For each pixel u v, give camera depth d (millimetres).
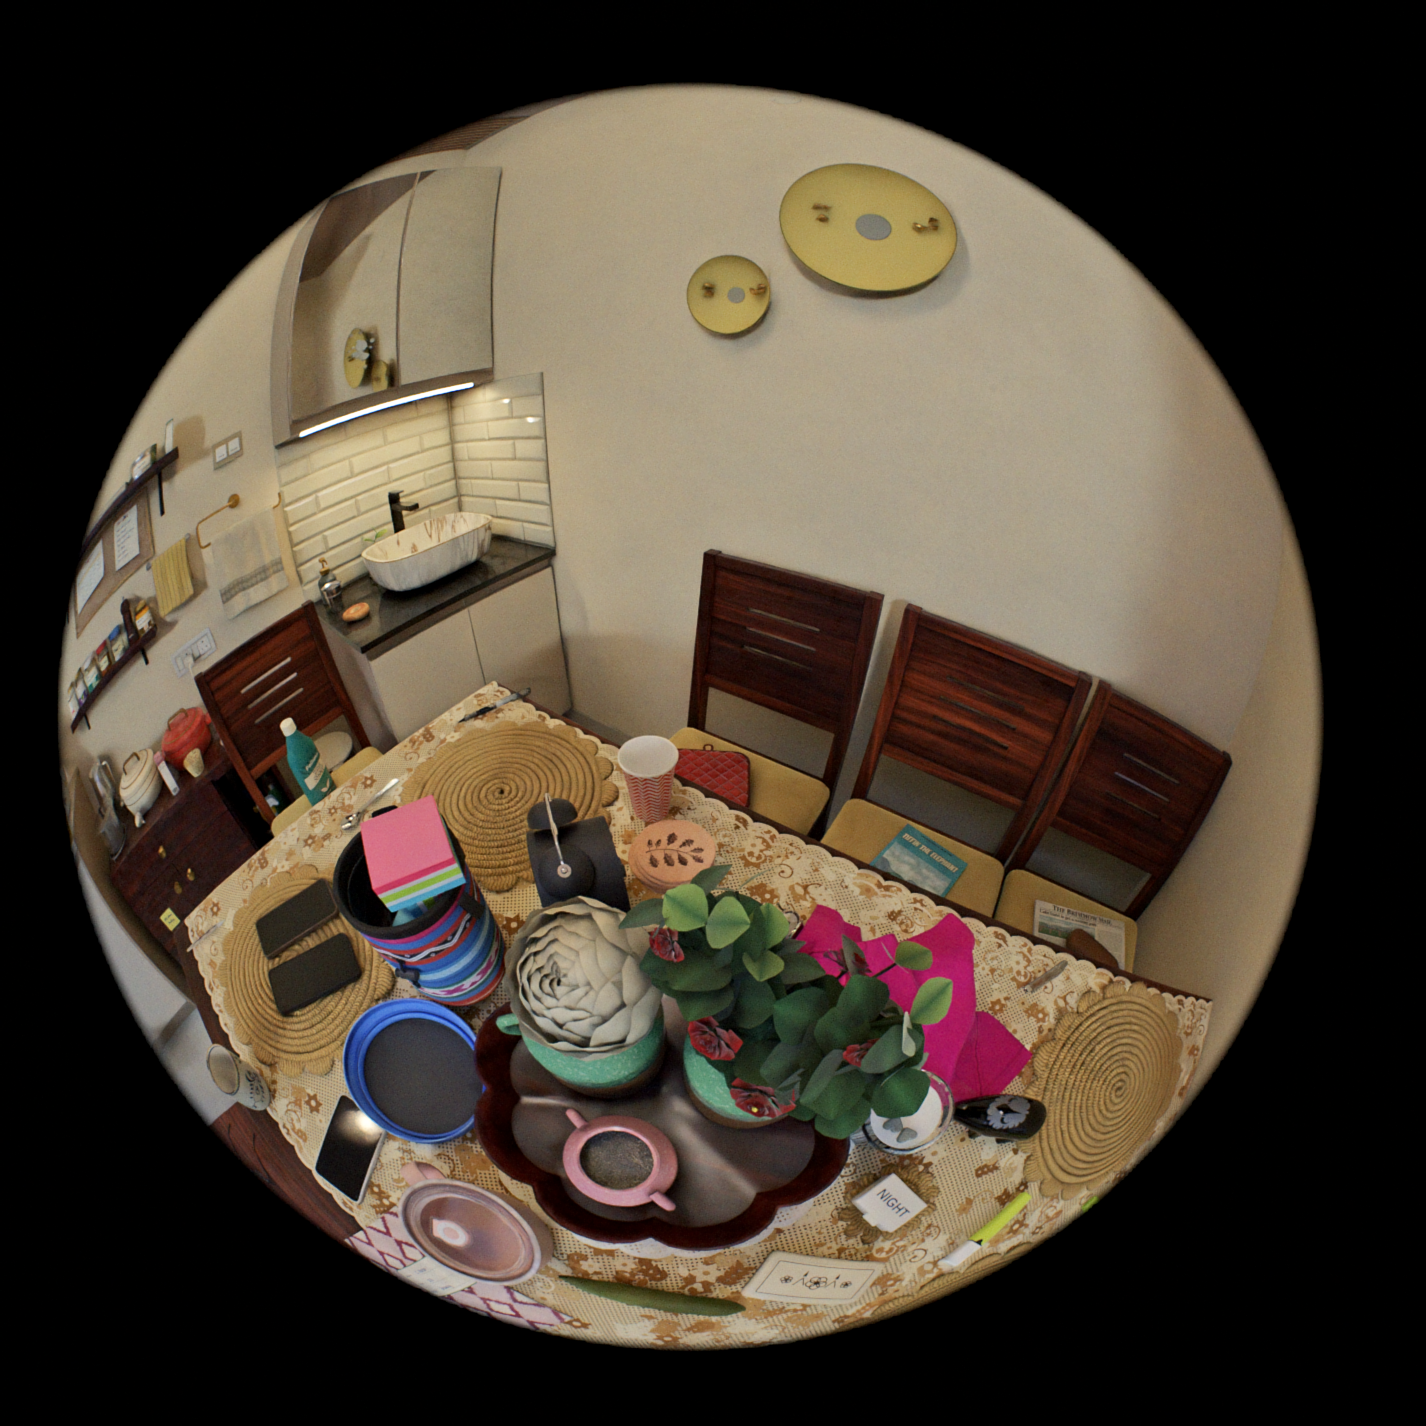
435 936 386
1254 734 502
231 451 884
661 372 1069
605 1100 406
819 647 1089
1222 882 493
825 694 1126
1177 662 683
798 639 1109
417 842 381
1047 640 883
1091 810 827
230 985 406
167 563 799
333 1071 374
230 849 1039
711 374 1008
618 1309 182
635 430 1207
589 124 550
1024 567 844
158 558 757
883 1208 271
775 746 1504
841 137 405
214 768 949
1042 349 571
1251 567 437
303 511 1241
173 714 901
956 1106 345
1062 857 1074
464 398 1474
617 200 782
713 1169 345
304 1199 264
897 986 483
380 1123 321
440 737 858
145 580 756
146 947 639
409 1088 379
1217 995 319
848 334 789
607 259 925
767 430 1020
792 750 1473
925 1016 222
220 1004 378
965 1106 337
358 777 766
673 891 287
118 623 678
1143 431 518
